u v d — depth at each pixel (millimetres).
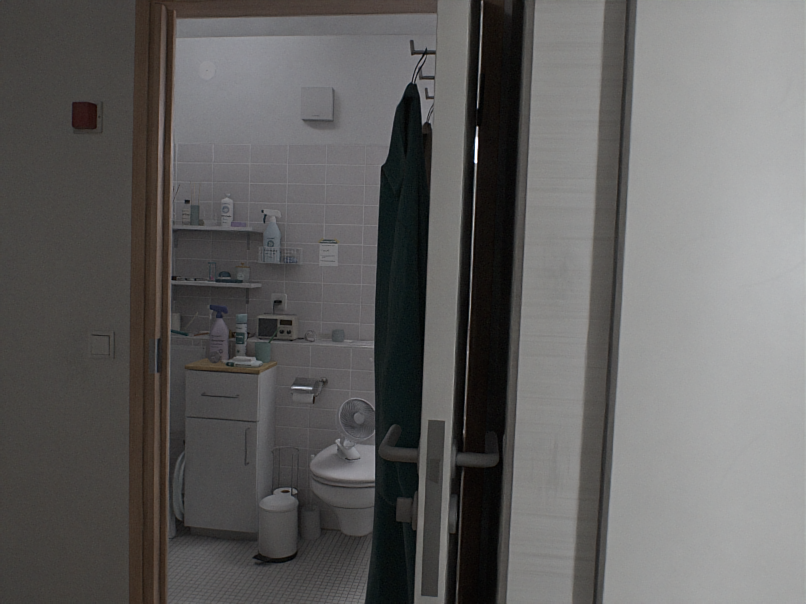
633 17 678
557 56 719
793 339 656
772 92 647
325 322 3236
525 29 736
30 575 1891
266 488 3002
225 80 3236
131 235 1778
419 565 822
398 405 1071
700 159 662
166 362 1841
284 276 3251
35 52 1797
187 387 2878
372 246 3184
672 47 660
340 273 3212
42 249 1827
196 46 3246
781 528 668
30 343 1848
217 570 2638
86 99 1785
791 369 658
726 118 655
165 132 1800
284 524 2723
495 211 1648
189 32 3171
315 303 3237
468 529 1700
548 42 720
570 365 736
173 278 3219
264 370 2892
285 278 3250
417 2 1690
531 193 731
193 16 1840
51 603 1887
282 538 2724
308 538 2963
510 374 759
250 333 3263
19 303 1846
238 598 2425
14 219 1834
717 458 675
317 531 2981
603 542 716
